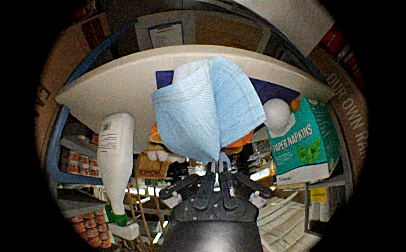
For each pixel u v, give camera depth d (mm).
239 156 3398
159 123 171
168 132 167
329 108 395
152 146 341
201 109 109
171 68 127
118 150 147
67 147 213
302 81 160
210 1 382
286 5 70
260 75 152
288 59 812
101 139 152
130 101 164
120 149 150
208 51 117
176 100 107
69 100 95
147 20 404
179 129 141
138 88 144
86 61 140
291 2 59
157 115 166
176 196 98
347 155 206
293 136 270
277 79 160
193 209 78
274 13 96
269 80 163
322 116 201
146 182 8200
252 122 131
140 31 461
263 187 92
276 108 175
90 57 151
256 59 126
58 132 75
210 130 128
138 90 147
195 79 93
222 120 167
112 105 159
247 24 504
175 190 103
